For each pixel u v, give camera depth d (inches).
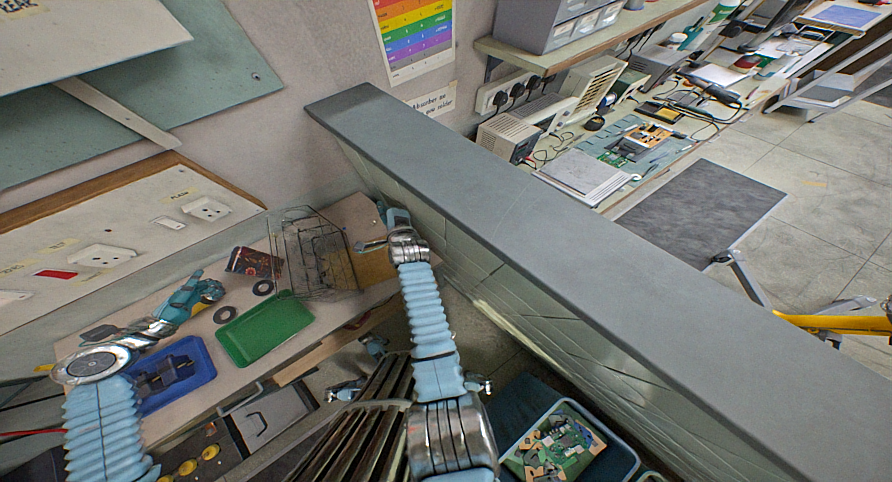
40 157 12.06
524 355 48.05
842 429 8.03
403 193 19.34
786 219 59.86
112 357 13.20
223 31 12.04
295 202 25.49
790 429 8.09
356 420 20.46
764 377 8.80
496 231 12.12
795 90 74.28
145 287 23.51
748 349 9.24
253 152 18.56
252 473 41.18
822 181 64.76
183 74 12.49
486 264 18.04
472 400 10.27
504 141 28.27
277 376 38.00
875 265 53.62
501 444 30.34
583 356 18.69
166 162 14.67
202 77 12.99
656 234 59.30
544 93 36.00
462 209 12.84
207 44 12.10
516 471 29.76
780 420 8.21
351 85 18.57
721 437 11.70
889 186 63.16
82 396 12.24
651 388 13.37
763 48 43.37
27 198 13.50
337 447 16.86
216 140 16.44
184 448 29.81
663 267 10.89
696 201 63.35
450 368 11.30
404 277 14.25
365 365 48.36
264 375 21.21
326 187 26.26
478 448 8.69
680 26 43.65
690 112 37.06
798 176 65.86
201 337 22.31
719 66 41.67
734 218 60.51
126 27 8.90
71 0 7.89
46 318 20.25
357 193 29.63
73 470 11.21
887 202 60.95
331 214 28.30
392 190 21.39
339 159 24.03
